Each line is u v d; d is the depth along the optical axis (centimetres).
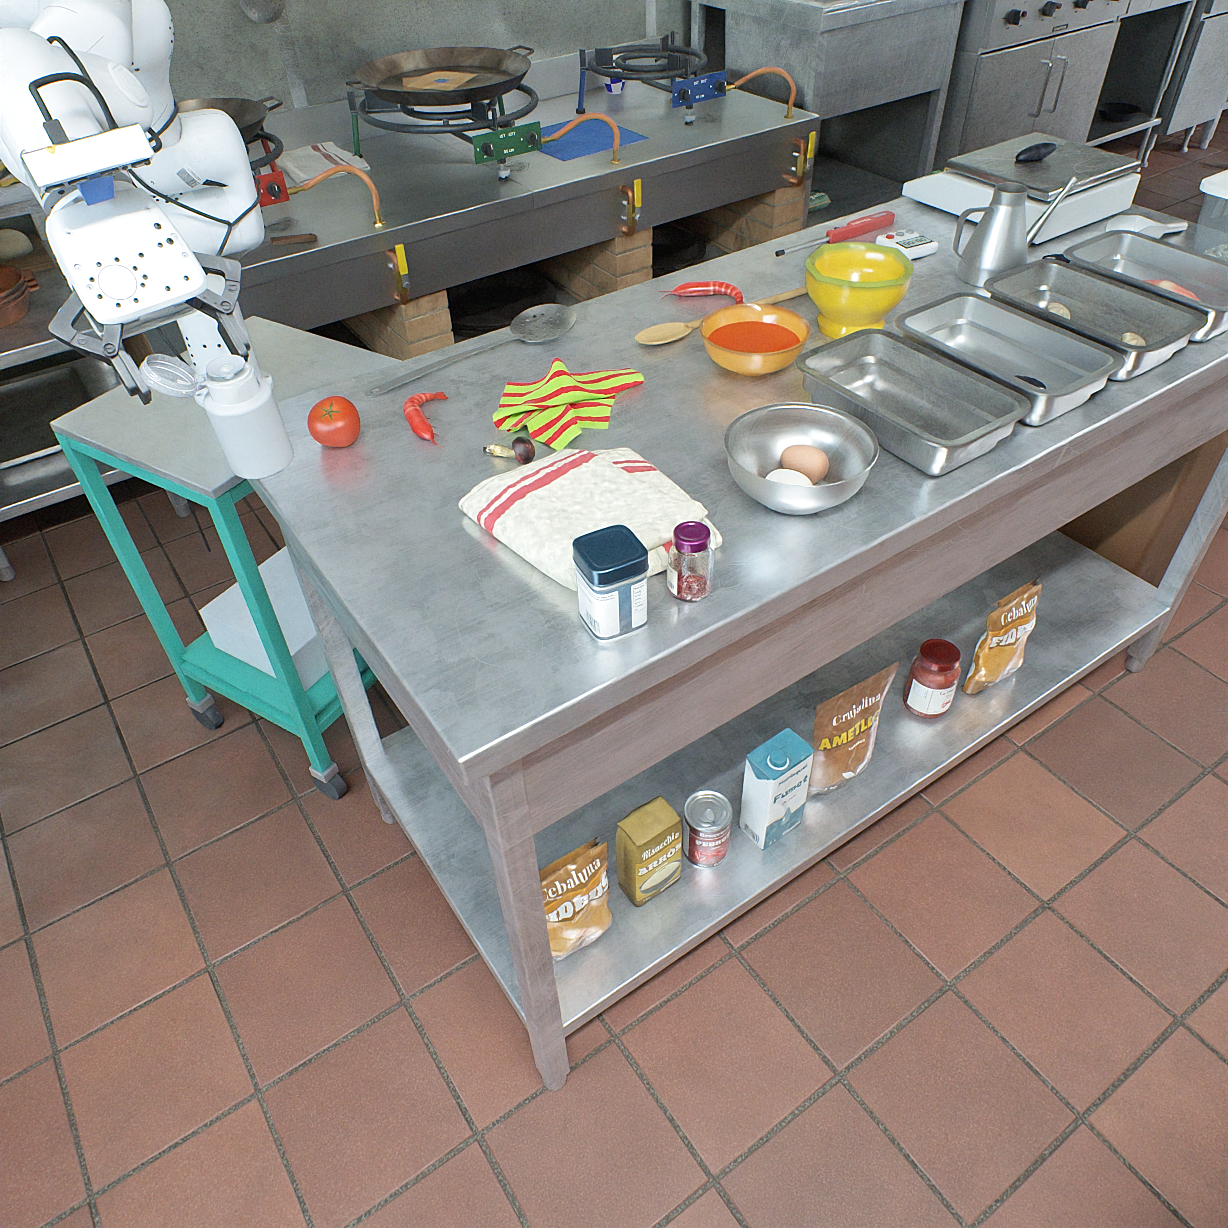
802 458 106.8
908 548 113.0
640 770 105.8
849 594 110.9
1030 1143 137.6
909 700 170.8
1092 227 162.9
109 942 165.3
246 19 263.1
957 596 194.9
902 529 103.6
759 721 171.9
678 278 152.7
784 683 114.0
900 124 365.6
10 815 185.9
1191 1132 137.9
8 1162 139.8
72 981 160.2
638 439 118.0
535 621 94.1
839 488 99.3
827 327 135.6
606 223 279.5
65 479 236.6
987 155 165.0
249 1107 144.4
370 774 166.9
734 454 108.6
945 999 153.5
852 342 122.4
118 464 146.0
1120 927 161.7
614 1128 140.7
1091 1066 145.2
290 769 192.2
